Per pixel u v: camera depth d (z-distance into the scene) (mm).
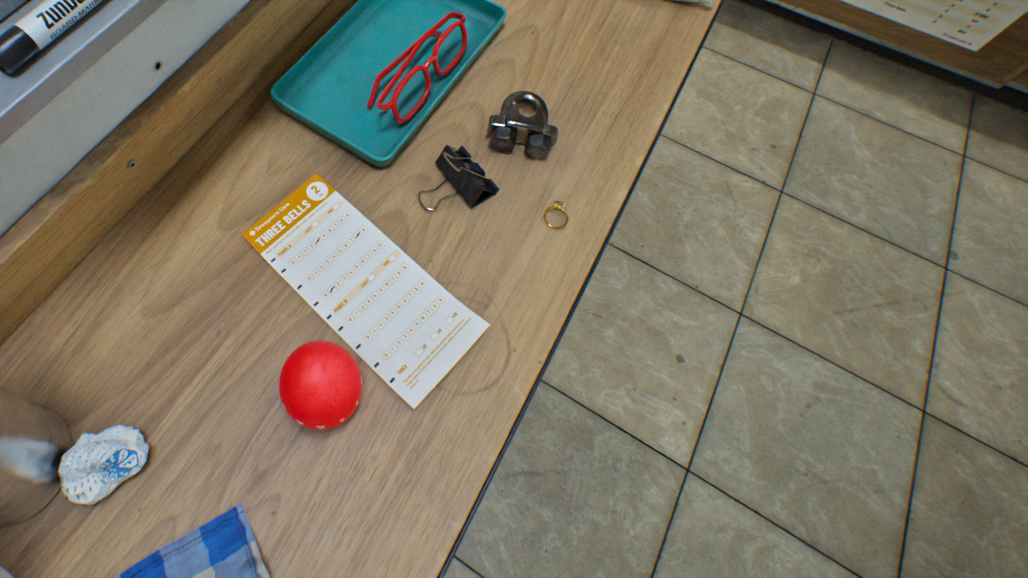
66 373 445
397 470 414
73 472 381
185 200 521
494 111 573
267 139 555
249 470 413
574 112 574
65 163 449
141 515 398
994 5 1639
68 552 387
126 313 469
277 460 416
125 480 409
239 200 522
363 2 623
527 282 485
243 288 481
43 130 416
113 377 444
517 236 506
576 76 597
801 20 1978
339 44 610
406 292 479
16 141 401
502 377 446
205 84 521
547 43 619
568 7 646
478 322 460
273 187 529
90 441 403
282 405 435
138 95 483
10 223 430
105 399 436
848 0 1828
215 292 479
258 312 471
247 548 386
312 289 480
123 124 477
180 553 386
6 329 451
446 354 449
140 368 447
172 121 506
